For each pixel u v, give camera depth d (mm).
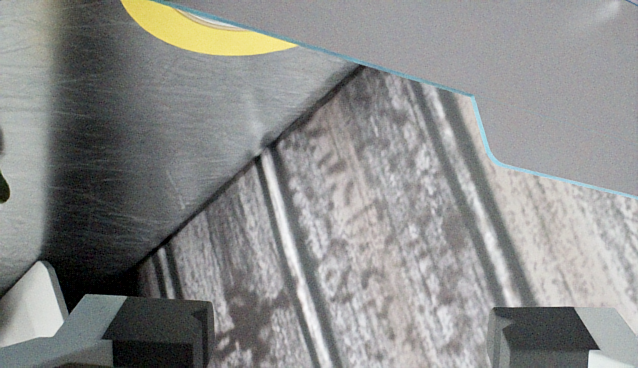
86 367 72
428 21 127
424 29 126
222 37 388
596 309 122
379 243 460
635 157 151
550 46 148
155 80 421
